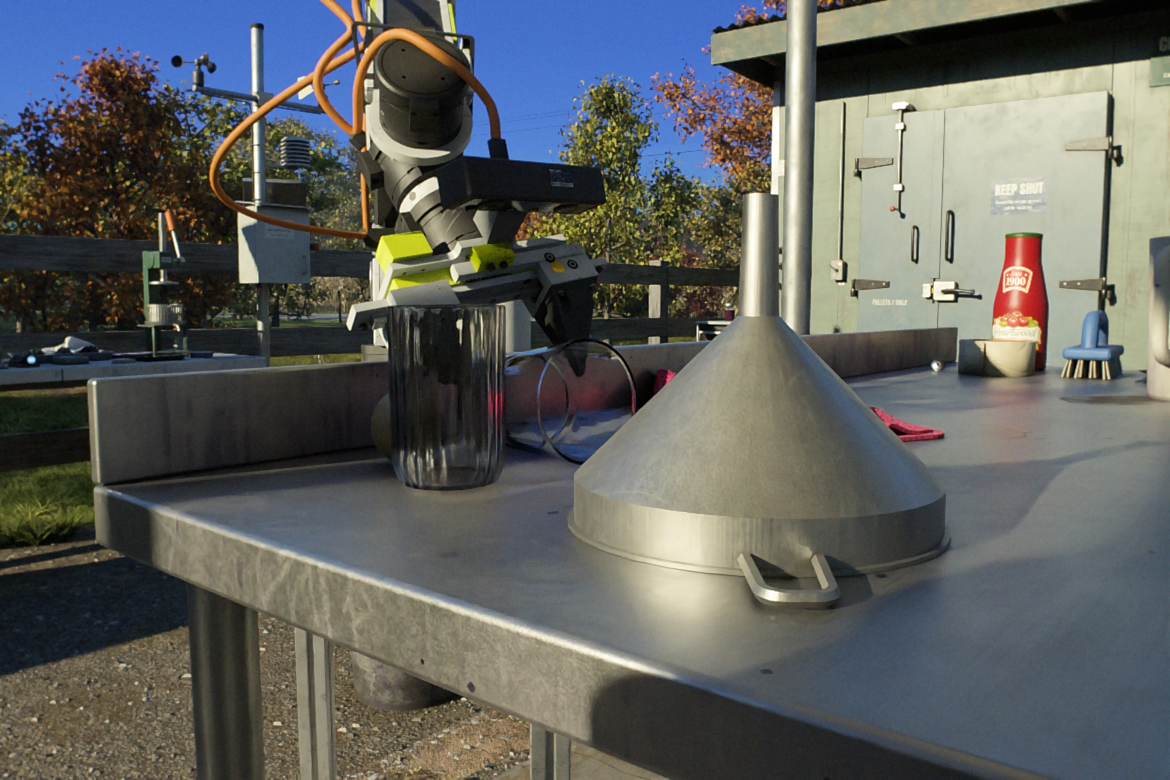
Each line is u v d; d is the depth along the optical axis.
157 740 1.990
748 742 0.248
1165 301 0.918
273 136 16.321
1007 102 5.108
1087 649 0.277
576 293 0.662
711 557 0.358
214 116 15.389
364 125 0.908
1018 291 1.375
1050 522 0.437
